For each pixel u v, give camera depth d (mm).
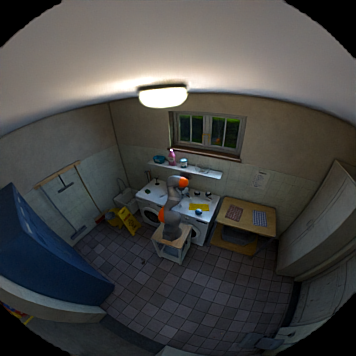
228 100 1291
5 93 59
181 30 58
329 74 53
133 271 1768
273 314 855
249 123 1327
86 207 2271
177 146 2077
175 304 1305
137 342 712
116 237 2334
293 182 1392
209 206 1884
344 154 825
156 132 2003
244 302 1189
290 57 65
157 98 420
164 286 1560
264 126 1259
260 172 1573
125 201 3042
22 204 919
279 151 1313
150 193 2194
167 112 1726
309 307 531
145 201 2123
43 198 1508
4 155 892
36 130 1215
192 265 1847
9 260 353
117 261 1907
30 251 528
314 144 1032
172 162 2024
